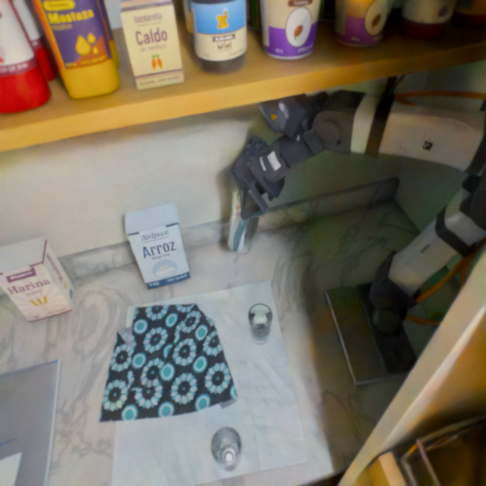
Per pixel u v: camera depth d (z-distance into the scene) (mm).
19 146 398
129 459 621
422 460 412
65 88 442
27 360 754
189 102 420
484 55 490
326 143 516
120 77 453
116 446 636
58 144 690
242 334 770
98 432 653
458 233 512
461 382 296
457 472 403
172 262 824
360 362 708
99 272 907
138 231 735
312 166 900
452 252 540
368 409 659
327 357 729
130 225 745
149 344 759
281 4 418
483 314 206
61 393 704
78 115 395
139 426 657
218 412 667
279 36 445
